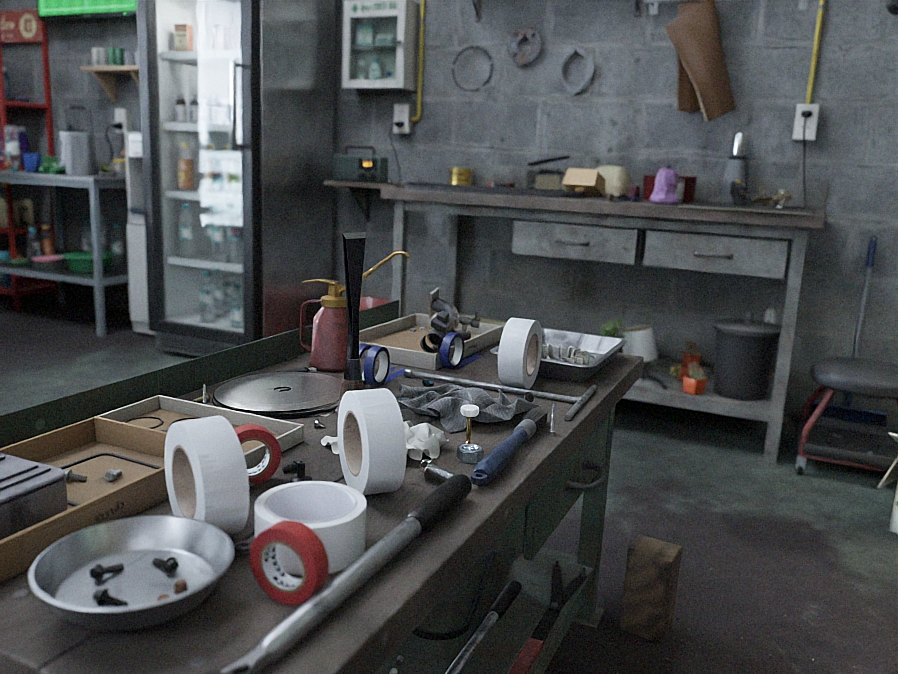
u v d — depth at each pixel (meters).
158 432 0.903
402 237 2.933
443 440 0.977
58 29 4.236
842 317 2.862
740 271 2.450
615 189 2.923
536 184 3.034
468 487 0.827
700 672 1.448
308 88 3.341
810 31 2.744
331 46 3.453
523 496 0.911
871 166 2.739
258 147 3.095
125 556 0.663
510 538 1.138
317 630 0.598
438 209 2.855
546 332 1.571
